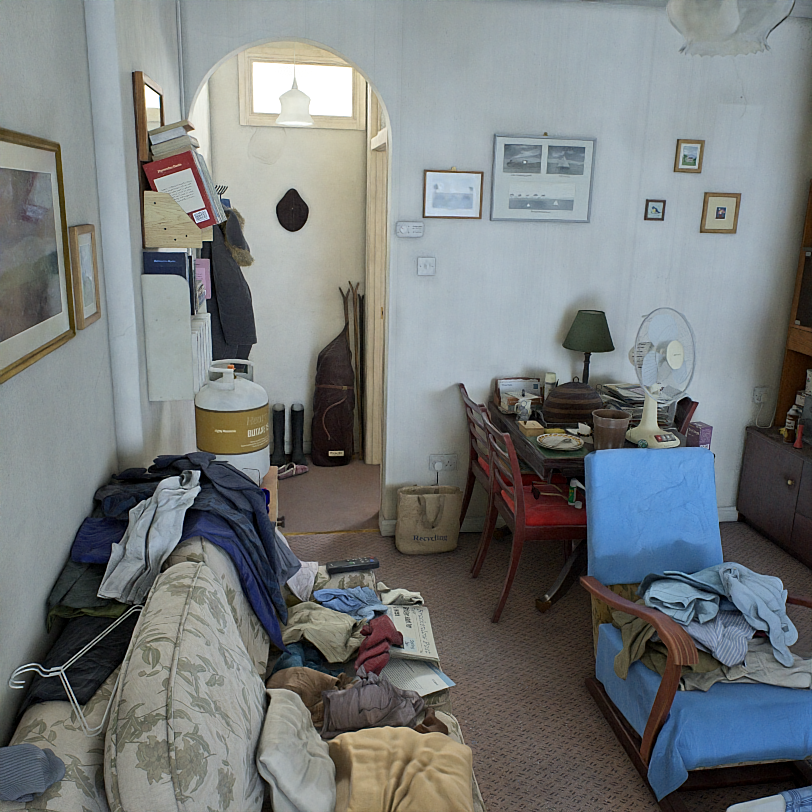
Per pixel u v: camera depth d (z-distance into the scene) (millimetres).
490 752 2574
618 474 2877
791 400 4343
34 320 1621
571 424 3625
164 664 1383
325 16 3501
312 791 1559
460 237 3855
